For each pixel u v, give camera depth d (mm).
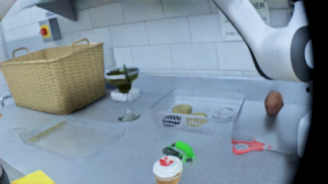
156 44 914
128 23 999
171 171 424
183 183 422
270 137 396
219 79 697
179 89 859
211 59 723
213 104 671
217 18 656
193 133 586
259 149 379
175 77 862
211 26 686
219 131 507
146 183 472
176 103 809
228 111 576
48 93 1031
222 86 692
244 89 615
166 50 882
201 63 764
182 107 719
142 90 1023
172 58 869
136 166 546
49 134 865
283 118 424
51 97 1026
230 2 306
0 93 2008
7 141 907
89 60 1042
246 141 426
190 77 803
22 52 1821
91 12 1157
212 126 576
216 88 716
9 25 1859
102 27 1131
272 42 270
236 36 610
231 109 577
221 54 682
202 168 438
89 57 1040
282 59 239
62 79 970
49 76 975
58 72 956
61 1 1207
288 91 458
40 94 1085
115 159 607
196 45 762
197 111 683
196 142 541
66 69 975
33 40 1651
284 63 235
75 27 1285
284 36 232
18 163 725
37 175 590
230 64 659
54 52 1394
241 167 372
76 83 1015
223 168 402
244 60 607
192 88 741
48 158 712
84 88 1045
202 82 763
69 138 806
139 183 481
